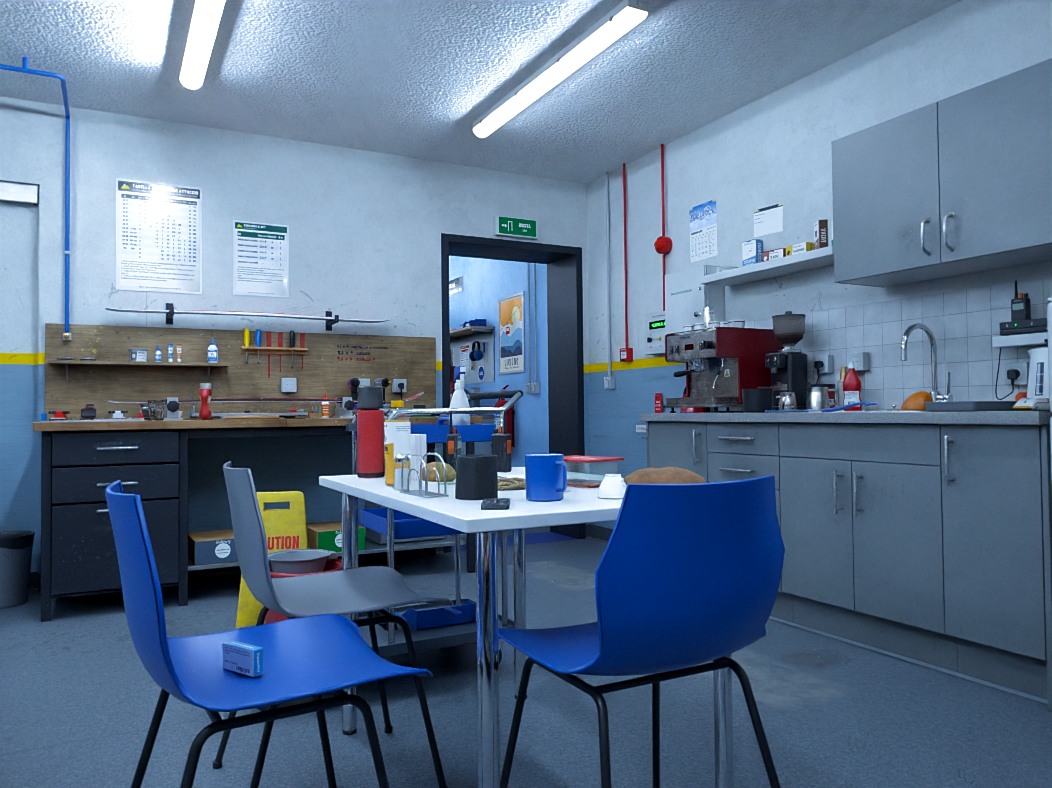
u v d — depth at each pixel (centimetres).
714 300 446.0
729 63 382.2
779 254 395.6
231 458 460.8
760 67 387.0
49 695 262.0
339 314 492.8
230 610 373.1
